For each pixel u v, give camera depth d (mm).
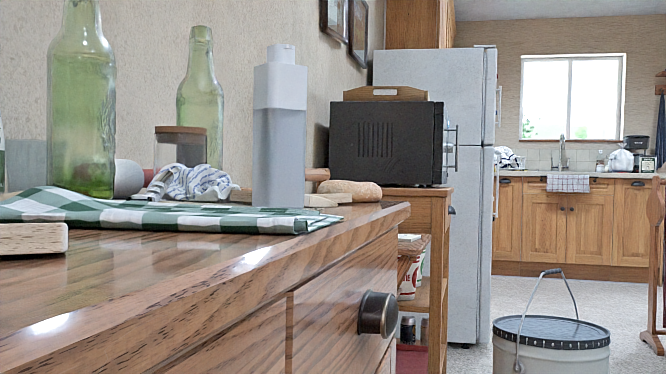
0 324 133
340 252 420
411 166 2149
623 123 5874
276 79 512
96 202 461
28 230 228
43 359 129
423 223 2126
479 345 3260
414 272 2227
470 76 3125
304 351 394
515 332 1858
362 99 2211
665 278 3267
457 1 5471
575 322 2005
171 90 1163
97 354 148
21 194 430
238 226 341
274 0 1742
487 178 3118
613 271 5411
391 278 825
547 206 5448
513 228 5504
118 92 992
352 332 556
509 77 6066
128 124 1022
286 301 364
